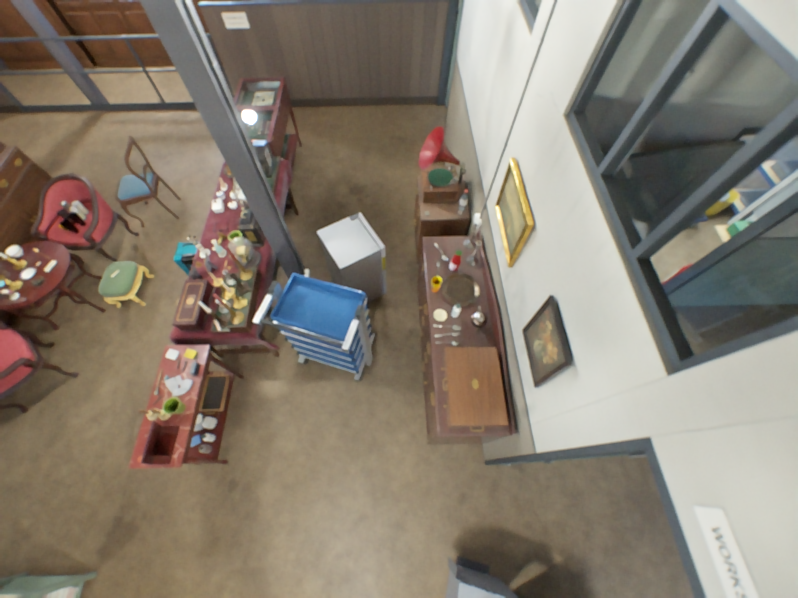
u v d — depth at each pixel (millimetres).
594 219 1309
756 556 747
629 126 1145
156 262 3924
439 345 2439
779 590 704
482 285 2666
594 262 1314
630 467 2885
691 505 907
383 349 3401
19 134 5019
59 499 2824
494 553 2621
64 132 5028
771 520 716
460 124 3614
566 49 1487
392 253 3944
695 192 905
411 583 2542
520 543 2648
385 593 2517
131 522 2743
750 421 754
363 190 4413
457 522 2717
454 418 2080
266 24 4280
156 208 4310
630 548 2626
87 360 3383
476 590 2057
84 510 2785
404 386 3226
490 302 2517
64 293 3486
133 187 3825
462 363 2241
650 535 2662
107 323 3570
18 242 3579
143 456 1986
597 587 2519
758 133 749
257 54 4583
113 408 3163
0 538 2703
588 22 1324
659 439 1011
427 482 2851
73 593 2412
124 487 2859
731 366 794
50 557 2642
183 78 1630
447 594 2448
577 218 1426
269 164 3363
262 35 4386
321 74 4825
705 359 885
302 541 2671
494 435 2164
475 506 2766
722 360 815
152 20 1421
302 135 4934
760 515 737
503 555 2614
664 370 988
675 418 953
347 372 3296
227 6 4107
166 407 2293
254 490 2838
